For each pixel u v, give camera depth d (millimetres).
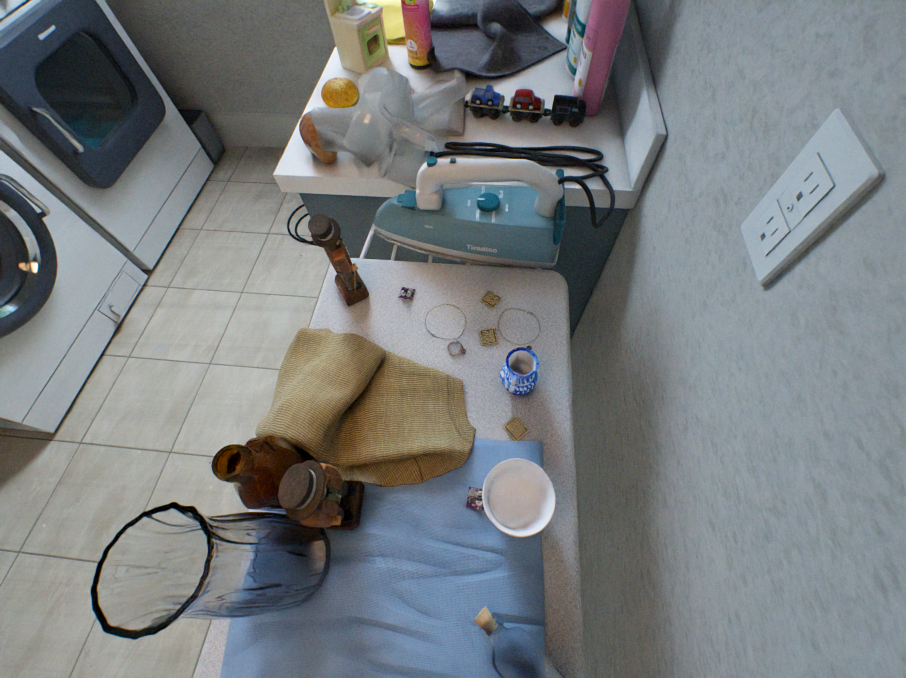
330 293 572
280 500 310
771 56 350
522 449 454
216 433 1393
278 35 1694
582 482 880
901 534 215
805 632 271
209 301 1675
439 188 553
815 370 278
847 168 258
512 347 521
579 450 927
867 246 246
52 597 1166
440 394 484
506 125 736
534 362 449
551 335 528
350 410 470
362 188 695
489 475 390
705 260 434
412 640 372
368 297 567
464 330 536
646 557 528
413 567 401
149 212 1709
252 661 367
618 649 601
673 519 463
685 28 527
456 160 518
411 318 547
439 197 552
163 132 1749
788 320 307
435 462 447
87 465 1352
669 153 548
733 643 343
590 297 929
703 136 458
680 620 432
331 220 474
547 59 844
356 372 470
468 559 403
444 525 419
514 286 569
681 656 424
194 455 1360
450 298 562
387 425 456
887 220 235
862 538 236
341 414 442
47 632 1124
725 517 367
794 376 297
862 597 233
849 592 242
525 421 472
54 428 1394
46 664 1089
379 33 816
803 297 294
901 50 234
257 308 1650
